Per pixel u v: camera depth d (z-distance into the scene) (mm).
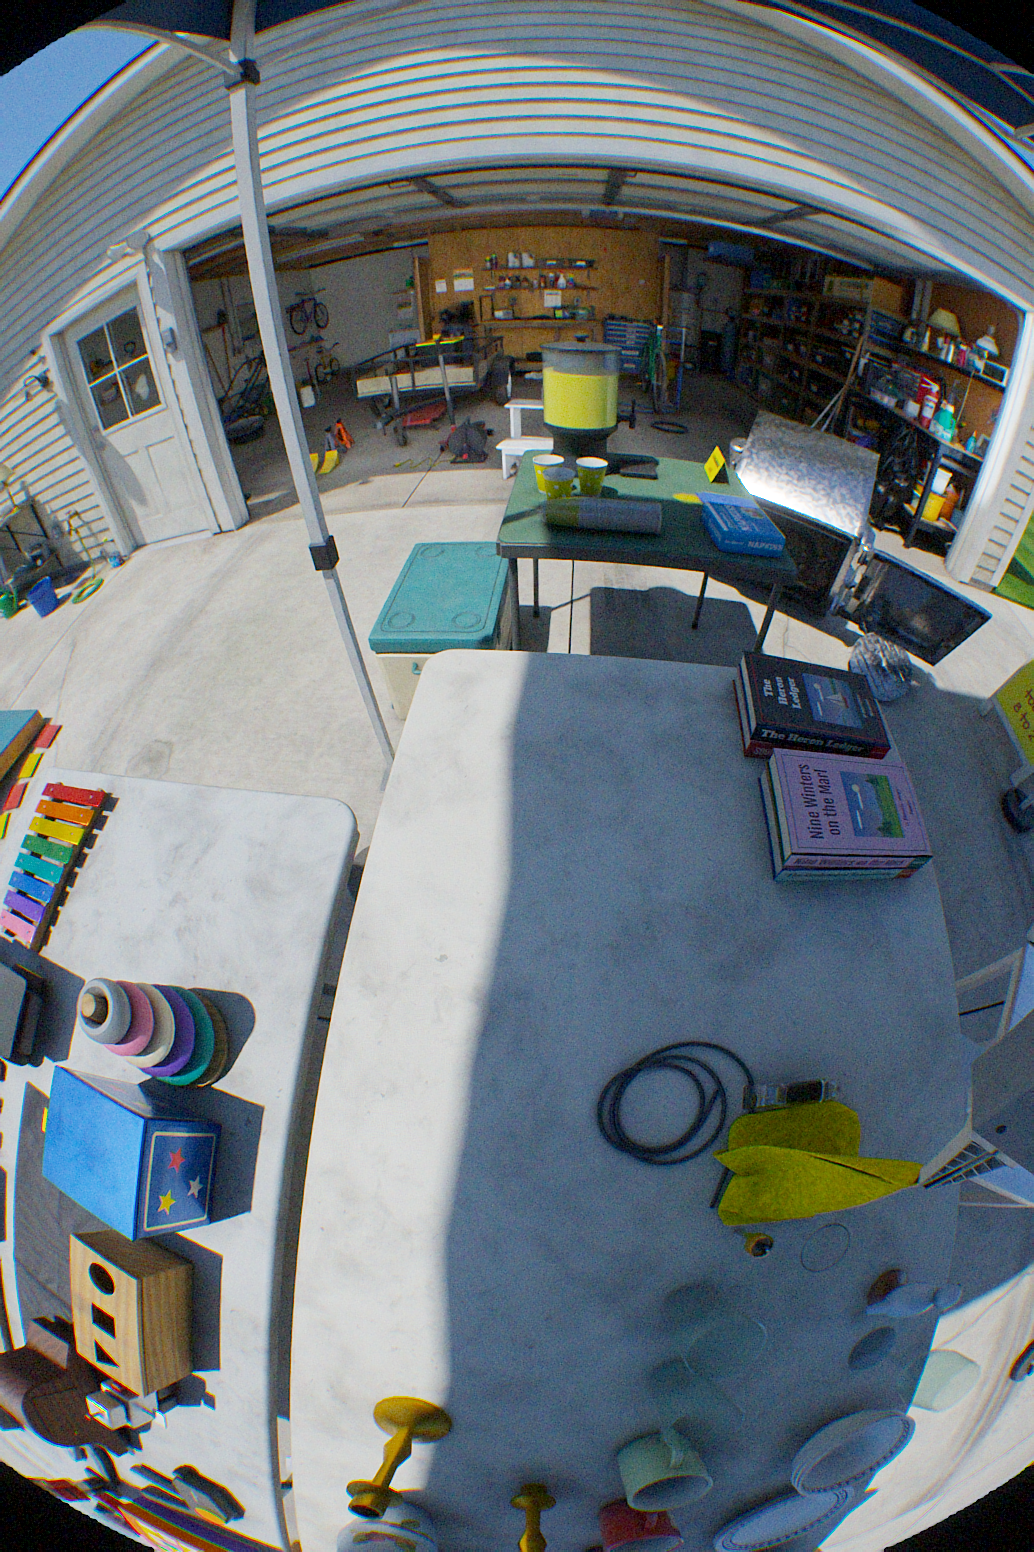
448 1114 419
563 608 2050
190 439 2220
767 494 1490
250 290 4403
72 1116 260
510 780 654
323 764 1615
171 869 582
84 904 541
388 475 3117
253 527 2811
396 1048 461
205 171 736
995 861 1264
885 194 646
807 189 809
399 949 527
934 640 1624
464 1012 485
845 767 576
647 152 858
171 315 1478
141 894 557
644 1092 426
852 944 496
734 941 516
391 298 6207
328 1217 339
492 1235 337
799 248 3032
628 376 5615
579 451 1238
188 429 2155
